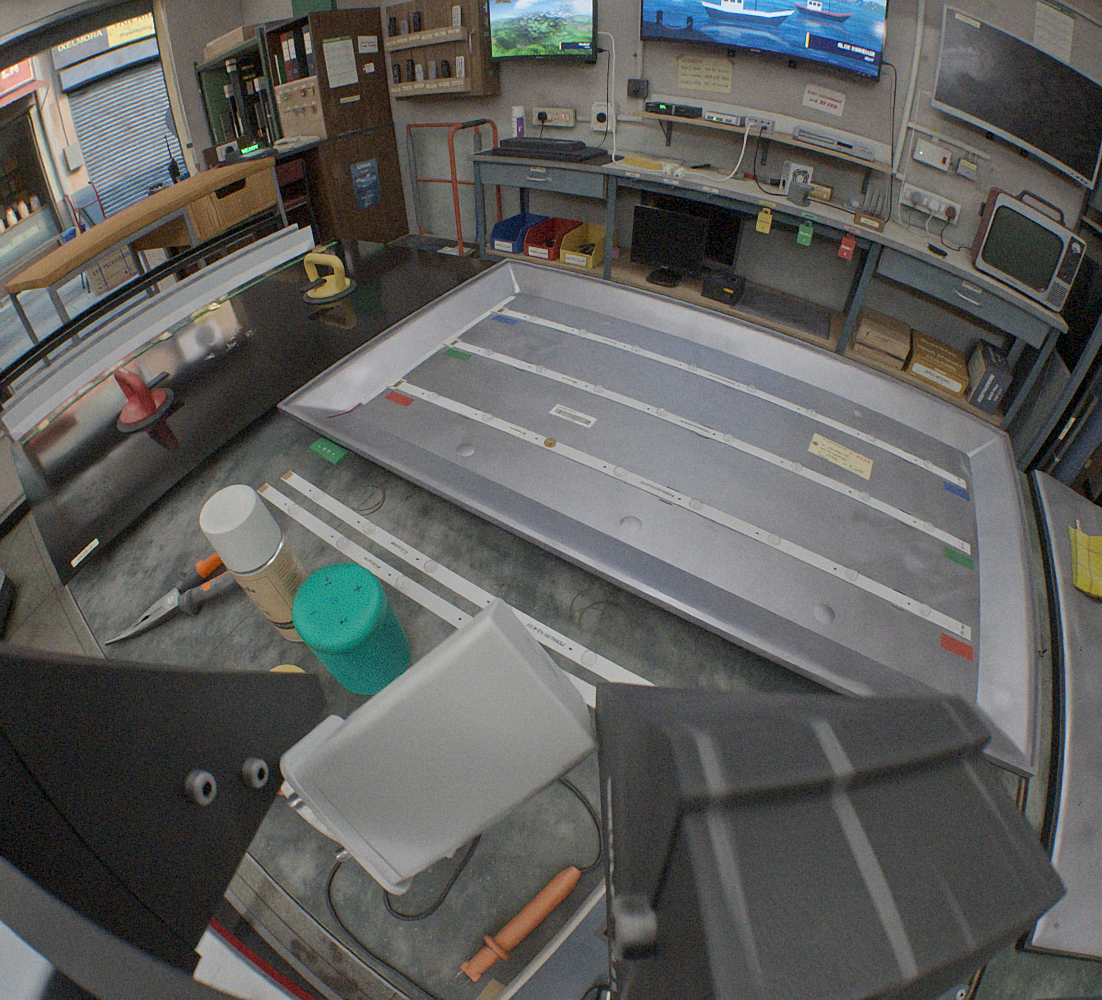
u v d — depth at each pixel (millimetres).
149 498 551
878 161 1385
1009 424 1505
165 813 60
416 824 92
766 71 1440
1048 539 472
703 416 633
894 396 639
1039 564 468
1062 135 763
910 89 1142
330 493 587
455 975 255
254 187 1525
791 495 536
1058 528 469
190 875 61
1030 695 315
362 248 1101
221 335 842
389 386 689
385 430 629
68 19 1304
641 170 1693
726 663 429
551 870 320
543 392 672
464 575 505
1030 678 327
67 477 589
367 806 93
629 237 2336
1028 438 1316
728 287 1876
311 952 761
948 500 523
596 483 556
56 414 715
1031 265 1051
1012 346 1476
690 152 1870
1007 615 388
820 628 422
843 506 523
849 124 1404
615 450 591
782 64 1383
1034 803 280
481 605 479
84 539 505
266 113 2415
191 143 2646
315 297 897
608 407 647
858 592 445
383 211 2826
